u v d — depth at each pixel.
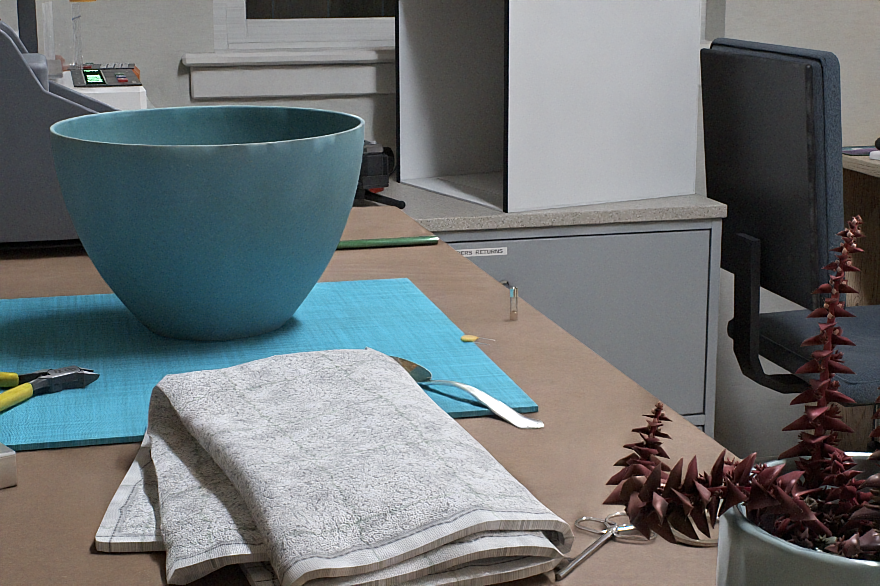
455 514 0.553
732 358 3.157
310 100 2.825
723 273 3.111
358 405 0.644
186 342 0.881
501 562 0.554
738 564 0.351
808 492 0.380
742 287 2.576
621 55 2.492
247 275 0.846
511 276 2.454
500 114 2.840
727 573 0.357
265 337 0.891
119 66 2.339
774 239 2.492
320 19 2.927
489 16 2.789
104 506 0.633
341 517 0.553
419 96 2.749
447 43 2.757
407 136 2.752
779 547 0.338
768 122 2.452
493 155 2.849
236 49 2.847
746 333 2.576
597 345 2.518
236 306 0.860
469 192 2.620
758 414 3.200
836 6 3.048
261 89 2.784
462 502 0.560
